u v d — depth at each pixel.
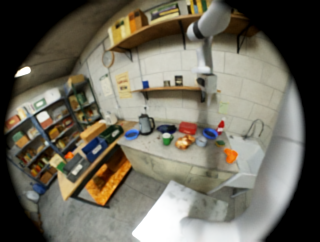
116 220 0.755
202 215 0.250
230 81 0.469
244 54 0.232
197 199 0.327
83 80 1.143
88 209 0.818
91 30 0.377
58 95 1.108
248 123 0.569
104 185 1.063
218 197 0.834
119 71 0.891
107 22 0.352
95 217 0.733
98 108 1.669
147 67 0.745
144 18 0.266
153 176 1.148
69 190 0.417
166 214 0.295
